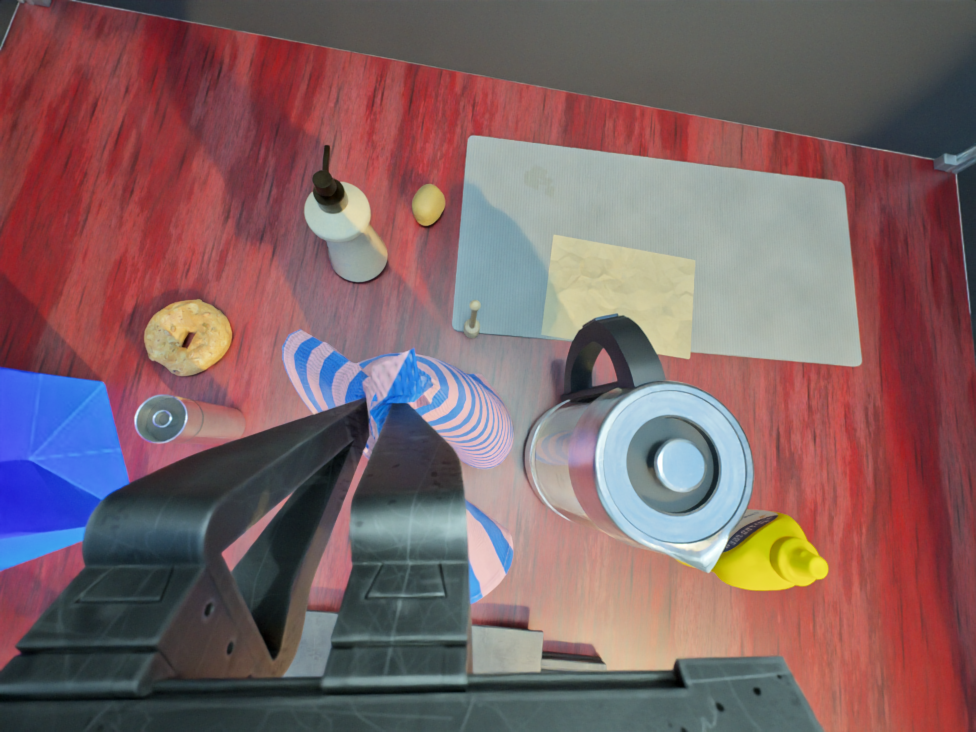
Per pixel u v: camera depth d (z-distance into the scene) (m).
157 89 0.592
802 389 0.605
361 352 0.554
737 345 0.602
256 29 0.614
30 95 0.573
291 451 0.094
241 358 0.538
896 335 0.635
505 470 0.544
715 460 0.326
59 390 0.456
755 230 0.639
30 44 0.586
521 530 0.533
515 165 0.620
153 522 0.069
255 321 0.548
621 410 0.319
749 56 0.569
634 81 0.625
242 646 0.080
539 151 0.628
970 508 0.597
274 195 0.580
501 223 0.601
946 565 0.578
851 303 0.632
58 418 0.454
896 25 0.511
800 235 0.645
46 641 0.059
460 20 0.567
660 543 0.304
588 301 0.592
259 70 0.612
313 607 0.495
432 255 0.587
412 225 0.592
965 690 0.550
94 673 0.057
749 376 0.600
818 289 0.631
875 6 0.494
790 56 0.562
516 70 0.630
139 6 0.601
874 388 0.616
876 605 0.559
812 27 0.524
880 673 0.544
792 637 0.541
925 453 0.605
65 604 0.064
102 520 0.069
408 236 0.589
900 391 0.619
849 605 0.556
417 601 0.064
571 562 0.532
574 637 0.516
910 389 0.621
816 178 0.672
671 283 0.609
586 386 0.490
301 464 0.098
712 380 0.594
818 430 0.596
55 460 0.441
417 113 0.624
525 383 0.567
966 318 0.652
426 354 0.561
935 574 0.575
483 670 0.476
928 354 0.635
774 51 0.558
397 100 0.625
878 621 0.556
